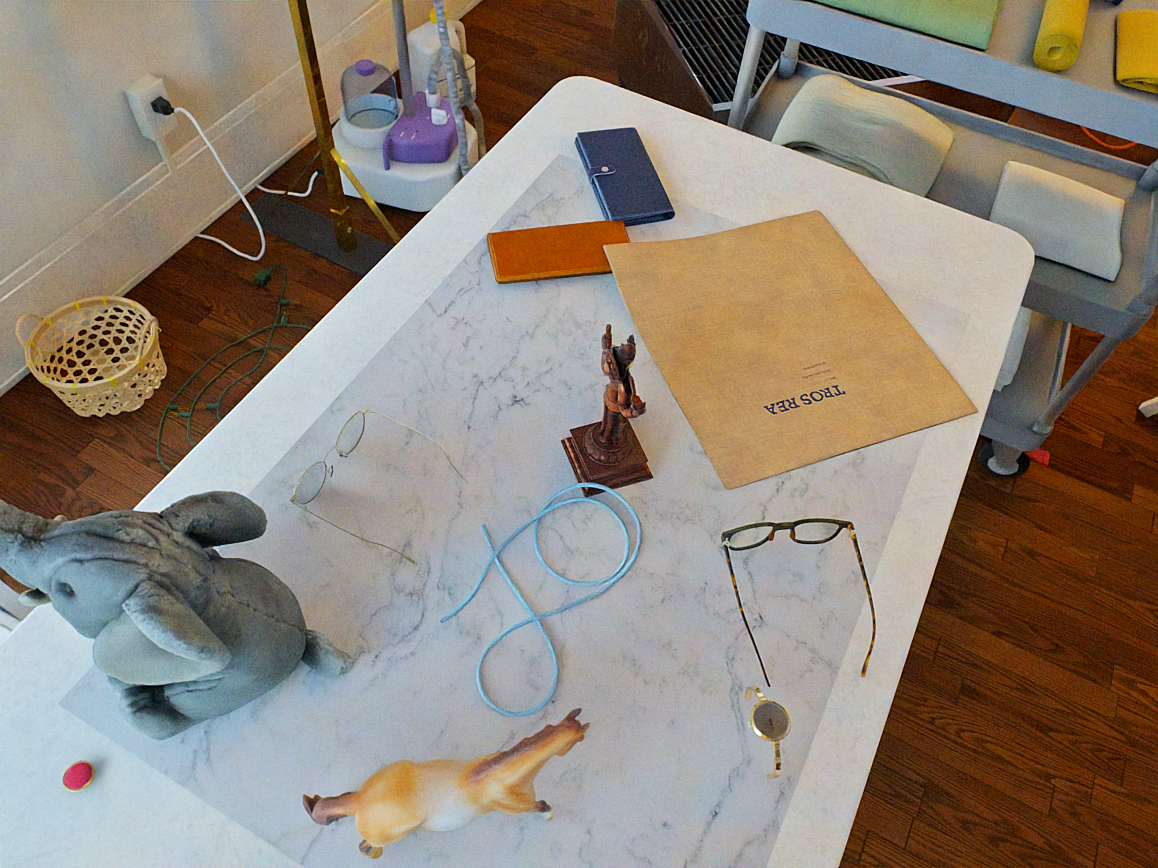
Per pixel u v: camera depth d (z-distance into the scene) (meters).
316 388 1.009
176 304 2.051
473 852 0.735
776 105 1.782
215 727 0.782
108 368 1.928
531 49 2.756
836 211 1.245
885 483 0.977
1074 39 1.244
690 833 0.753
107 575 0.638
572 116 1.340
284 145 2.342
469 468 0.957
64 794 0.743
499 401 1.012
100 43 1.748
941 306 1.145
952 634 1.677
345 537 0.899
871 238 1.216
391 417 0.990
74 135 1.783
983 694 1.611
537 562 0.895
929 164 1.654
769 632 0.865
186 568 0.677
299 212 2.247
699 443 0.994
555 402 1.016
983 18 1.311
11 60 1.602
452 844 0.737
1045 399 1.812
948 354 1.096
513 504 0.933
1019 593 1.737
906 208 1.258
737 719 0.813
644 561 0.903
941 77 1.304
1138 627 1.708
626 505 0.935
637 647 0.848
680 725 0.807
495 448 0.974
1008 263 1.202
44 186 1.771
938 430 1.026
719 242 1.186
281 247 2.181
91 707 0.786
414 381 1.022
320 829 0.738
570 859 0.736
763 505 0.951
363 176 2.207
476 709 0.804
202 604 0.691
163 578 0.657
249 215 2.230
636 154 1.263
